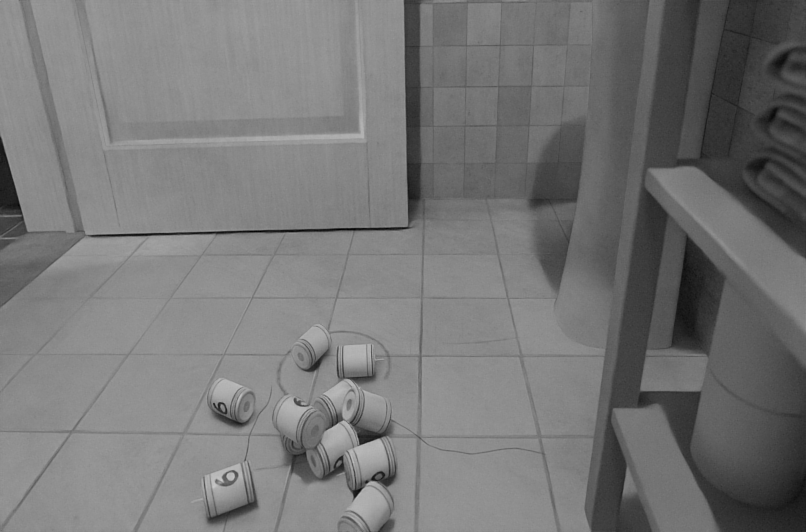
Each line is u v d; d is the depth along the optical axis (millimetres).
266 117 1492
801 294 367
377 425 910
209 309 1273
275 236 1592
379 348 1138
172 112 1484
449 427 947
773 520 552
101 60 1437
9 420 976
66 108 1473
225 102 1476
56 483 857
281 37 1418
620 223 1044
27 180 1597
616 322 661
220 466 882
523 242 1531
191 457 899
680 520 555
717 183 541
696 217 474
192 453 906
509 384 1037
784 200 467
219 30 1410
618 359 666
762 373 521
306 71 1449
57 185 1587
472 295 1304
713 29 913
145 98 1470
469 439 923
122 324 1227
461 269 1409
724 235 444
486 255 1470
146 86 1458
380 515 752
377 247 1521
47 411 994
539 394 1012
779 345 505
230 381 975
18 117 1530
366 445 840
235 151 1521
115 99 1470
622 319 647
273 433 942
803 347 334
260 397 1018
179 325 1220
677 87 549
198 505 820
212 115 1488
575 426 943
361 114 1497
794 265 401
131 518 802
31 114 1526
